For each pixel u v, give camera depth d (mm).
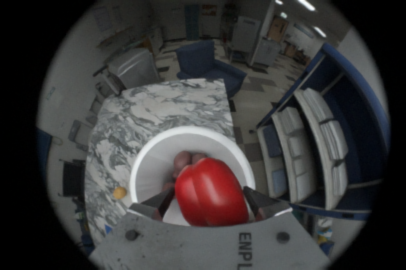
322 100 500
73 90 456
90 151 430
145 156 198
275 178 1013
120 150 482
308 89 521
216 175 80
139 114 599
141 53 878
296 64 3676
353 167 272
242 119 1659
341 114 429
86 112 827
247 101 1844
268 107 1840
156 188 245
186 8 1805
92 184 335
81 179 481
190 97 680
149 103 642
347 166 343
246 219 63
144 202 56
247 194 75
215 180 76
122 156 469
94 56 649
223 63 1407
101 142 479
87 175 347
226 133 585
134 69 944
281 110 990
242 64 2498
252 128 1603
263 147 1230
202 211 67
